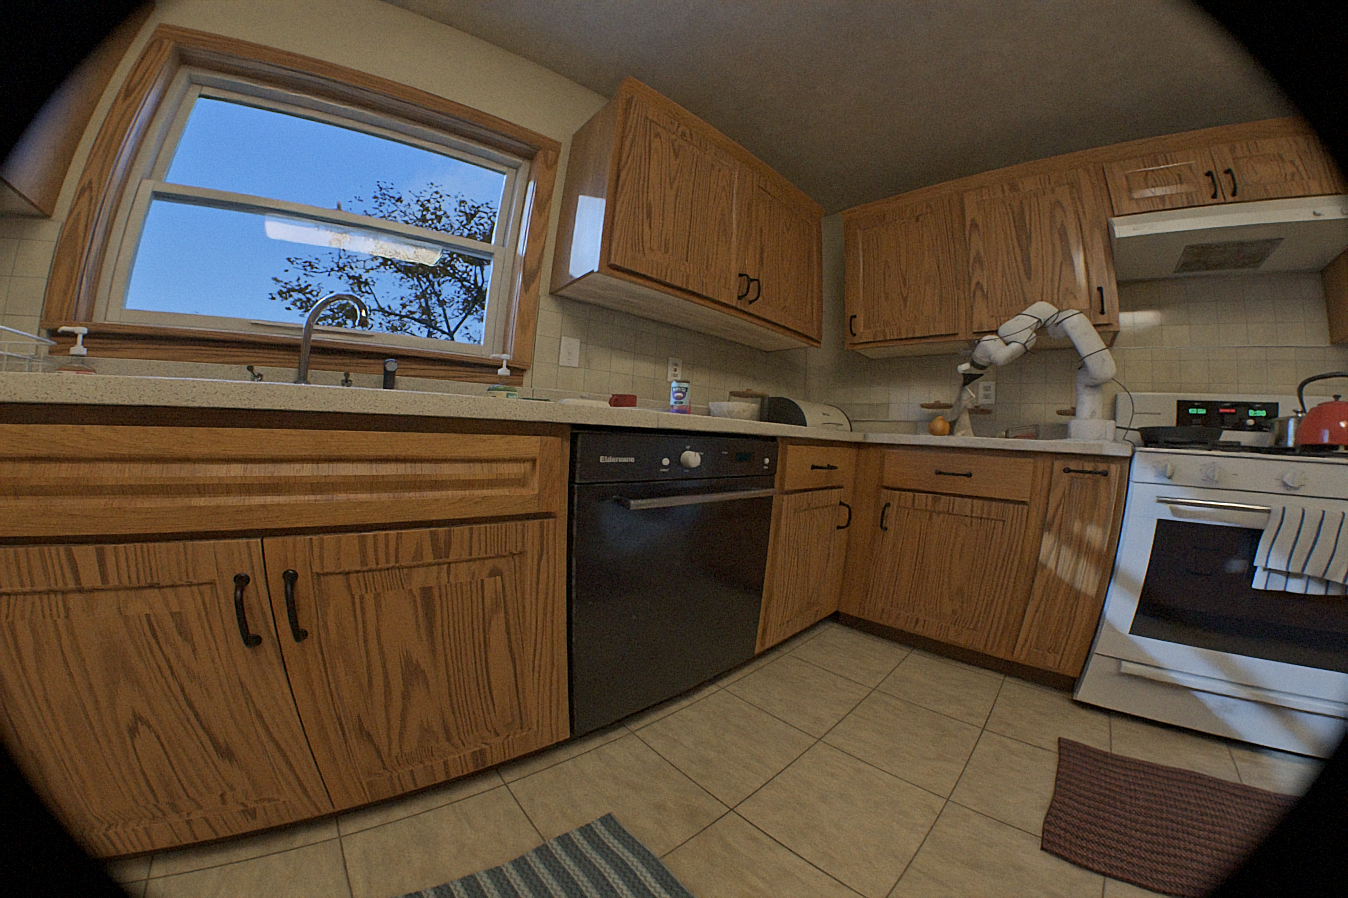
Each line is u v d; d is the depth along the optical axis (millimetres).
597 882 468
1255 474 583
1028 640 990
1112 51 663
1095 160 960
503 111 1061
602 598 776
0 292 368
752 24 905
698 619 965
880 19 813
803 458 1187
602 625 781
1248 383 857
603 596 778
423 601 553
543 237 1218
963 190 1343
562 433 709
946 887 419
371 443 497
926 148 1409
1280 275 729
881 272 1632
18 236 368
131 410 315
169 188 603
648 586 851
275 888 327
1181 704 636
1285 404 738
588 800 664
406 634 536
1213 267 857
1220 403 898
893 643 1384
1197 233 732
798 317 1653
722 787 717
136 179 543
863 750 818
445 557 573
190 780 315
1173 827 389
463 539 590
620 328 1456
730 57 1060
